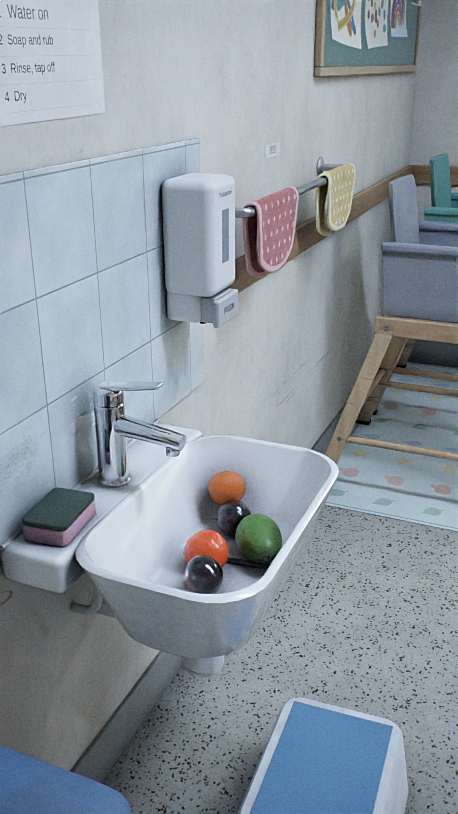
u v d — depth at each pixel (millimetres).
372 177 2635
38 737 1225
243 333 1766
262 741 1519
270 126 1725
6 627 1102
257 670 1696
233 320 1700
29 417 1063
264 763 1296
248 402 1864
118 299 1229
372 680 1667
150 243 1296
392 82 2689
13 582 1101
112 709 1449
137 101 1207
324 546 2130
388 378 2864
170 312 1375
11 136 956
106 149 1149
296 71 1821
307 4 1820
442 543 2139
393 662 1716
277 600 1917
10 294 987
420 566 2043
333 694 1631
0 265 961
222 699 1620
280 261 1613
